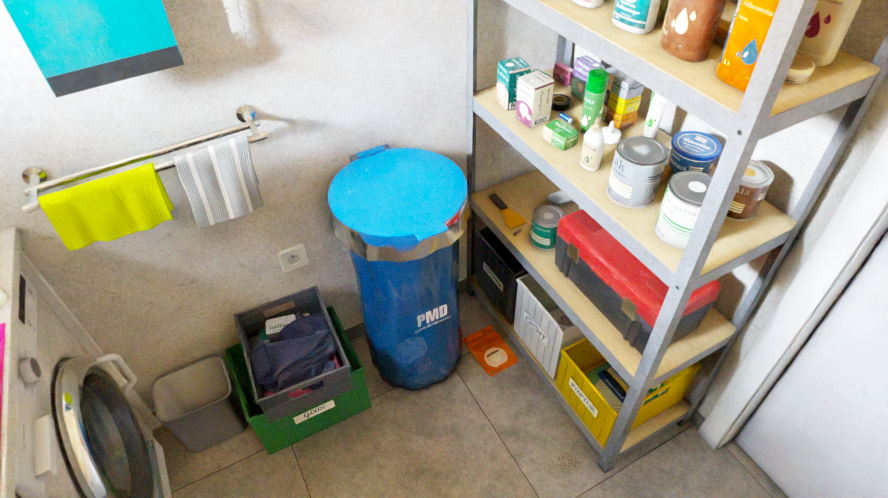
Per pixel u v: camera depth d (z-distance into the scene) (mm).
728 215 1179
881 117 966
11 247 1167
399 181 1451
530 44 1610
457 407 1857
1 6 969
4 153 1122
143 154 1202
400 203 1388
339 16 1288
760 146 1211
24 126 1109
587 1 1107
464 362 1982
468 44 1485
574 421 1750
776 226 1165
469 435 1785
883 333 1167
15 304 1071
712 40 919
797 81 880
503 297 1942
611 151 1374
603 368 1824
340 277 1838
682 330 1386
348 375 1588
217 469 1727
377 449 1761
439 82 1541
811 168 1121
